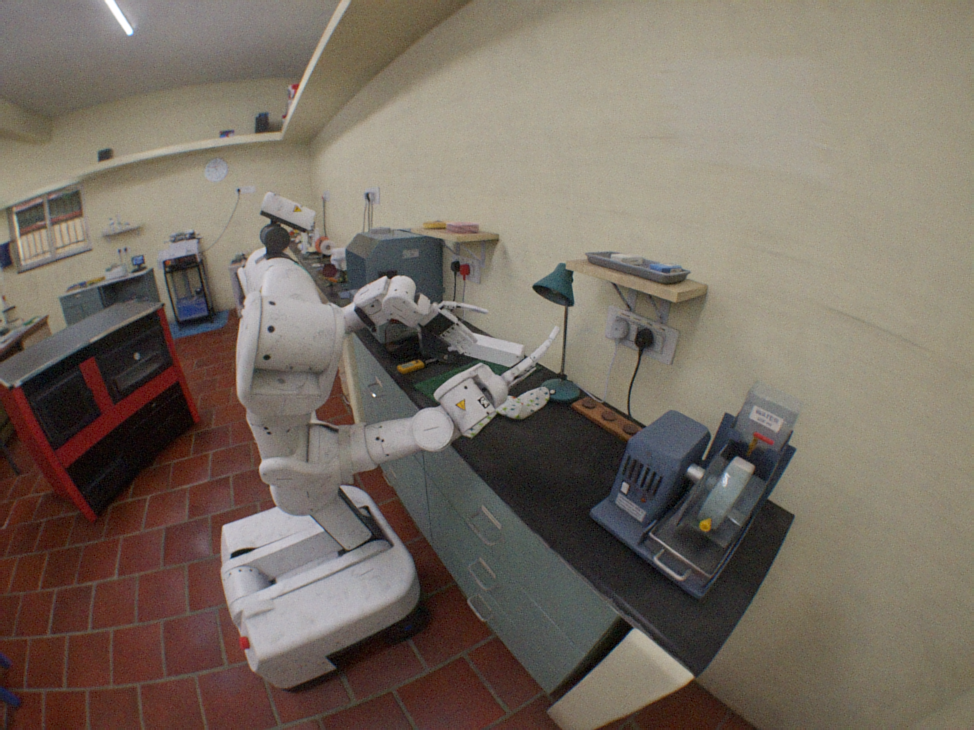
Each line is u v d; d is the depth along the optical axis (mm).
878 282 340
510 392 978
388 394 1196
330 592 779
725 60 435
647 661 360
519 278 1131
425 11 998
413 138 1520
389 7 942
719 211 563
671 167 620
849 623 355
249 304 396
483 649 932
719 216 567
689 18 447
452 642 954
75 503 1000
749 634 580
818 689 366
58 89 1339
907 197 261
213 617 872
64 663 399
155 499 1311
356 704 713
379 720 673
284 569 908
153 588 886
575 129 791
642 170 679
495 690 793
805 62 317
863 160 306
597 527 560
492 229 1188
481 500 759
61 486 968
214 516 1316
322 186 3526
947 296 235
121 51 1411
